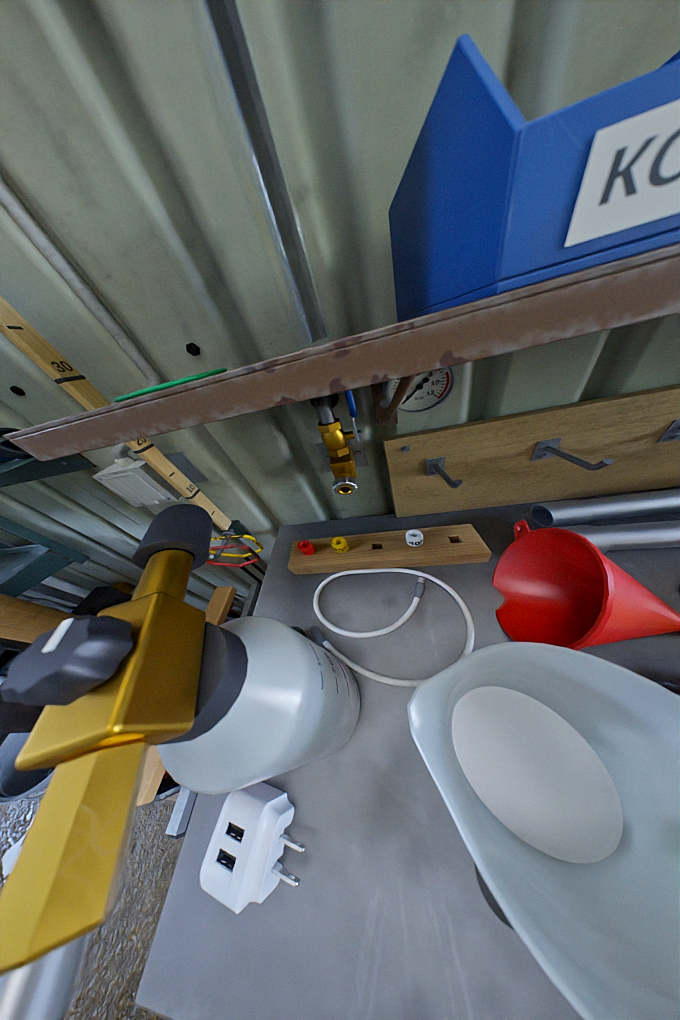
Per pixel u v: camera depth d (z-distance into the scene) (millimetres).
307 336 139
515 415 272
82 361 261
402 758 184
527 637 213
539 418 266
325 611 300
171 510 159
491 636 237
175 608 103
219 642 108
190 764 100
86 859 51
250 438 325
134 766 64
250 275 202
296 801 179
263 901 149
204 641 110
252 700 108
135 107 153
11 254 199
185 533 140
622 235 67
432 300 126
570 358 236
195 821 182
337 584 330
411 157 110
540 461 310
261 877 139
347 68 136
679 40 125
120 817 57
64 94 145
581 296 68
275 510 442
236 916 147
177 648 93
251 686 111
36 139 157
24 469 386
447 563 311
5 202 180
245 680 107
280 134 152
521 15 127
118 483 332
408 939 130
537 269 73
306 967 130
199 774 99
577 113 54
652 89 52
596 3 120
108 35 135
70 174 167
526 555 266
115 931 544
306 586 339
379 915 137
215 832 152
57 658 66
